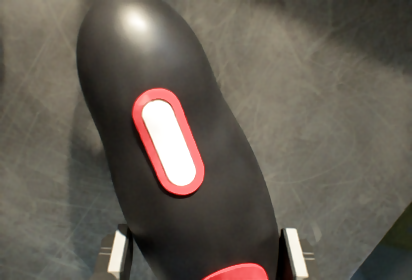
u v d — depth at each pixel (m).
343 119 0.299
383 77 0.288
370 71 0.284
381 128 0.309
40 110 0.255
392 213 0.354
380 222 0.356
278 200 0.324
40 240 0.300
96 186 0.287
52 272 0.316
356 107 0.296
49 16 0.230
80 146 0.271
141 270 0.332
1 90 0.245
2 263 0.304
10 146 0.262
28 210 0.287
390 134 0.313
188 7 0.242
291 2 0.251
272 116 0.287
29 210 0.287
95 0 0.231
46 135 0.263
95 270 0.240
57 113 0.257
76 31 0.237
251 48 0.261
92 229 0.304
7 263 0.305
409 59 0.285
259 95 0.277
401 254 1.879
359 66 0.281
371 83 0.289
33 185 0.278
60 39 0.237
